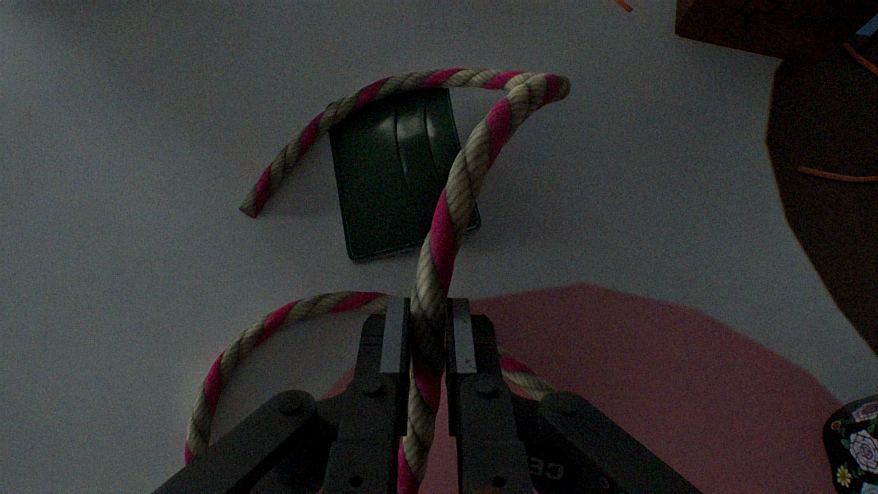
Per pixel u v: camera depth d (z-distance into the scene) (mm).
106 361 285
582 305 309
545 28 372
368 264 310
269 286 303
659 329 307
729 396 297
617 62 366
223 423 278
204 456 116
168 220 312
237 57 350
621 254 321
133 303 295
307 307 289
